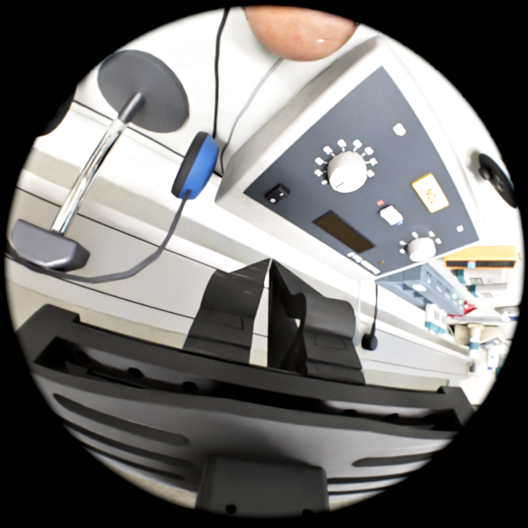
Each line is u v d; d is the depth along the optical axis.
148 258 0.212
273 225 0.298
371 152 0.189
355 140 0.182
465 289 0.551
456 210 0.236
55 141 0.280
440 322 0.578
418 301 0.565
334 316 0.079
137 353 0.055
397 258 0.334
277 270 0.129
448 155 0.181
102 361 0.054
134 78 0.210
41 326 0.052
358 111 0.160
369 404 0.058
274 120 0.217
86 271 0.251
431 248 0.277
